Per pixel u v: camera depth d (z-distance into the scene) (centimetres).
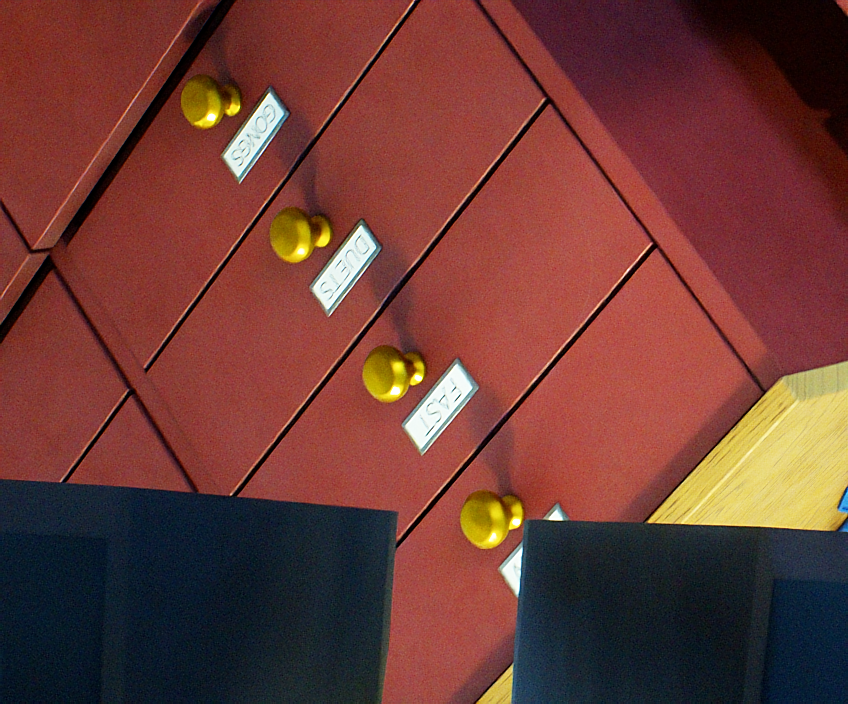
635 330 142.3
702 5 159.4
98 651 9.7
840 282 146.8
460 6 147.4
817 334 141.4
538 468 147.5
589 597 14.1
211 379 163.0
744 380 138.2
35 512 9.8
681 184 143.2
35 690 9.7
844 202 153.5
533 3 146.7
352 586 15.0
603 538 13.7
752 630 10.5
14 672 9.7
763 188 148.6
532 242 146.0
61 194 166.9
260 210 158.9
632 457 143.3
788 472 145.2
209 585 11.6
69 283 170.6
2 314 173.6
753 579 10.6
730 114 152.2
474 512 146.4
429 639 154.0
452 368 150.5
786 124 155.7
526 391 147.7
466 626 152.1
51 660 9.7
